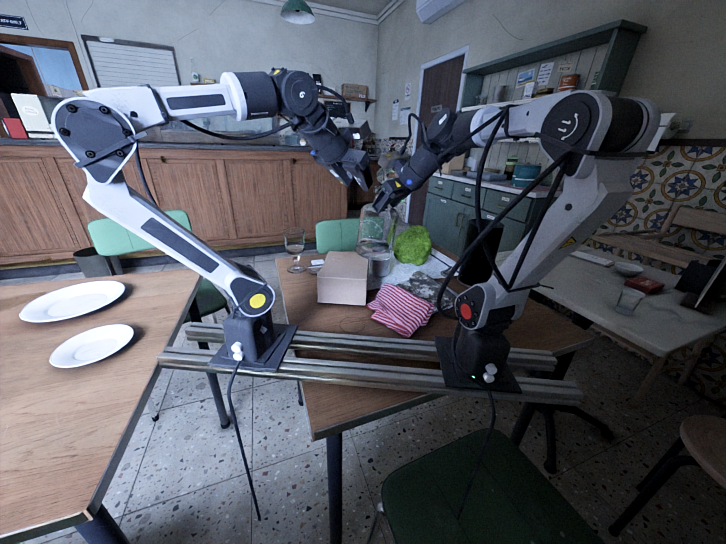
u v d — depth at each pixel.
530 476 0.634
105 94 0.280
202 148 2.278
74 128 0.263
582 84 1.742
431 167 0.530
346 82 4.478
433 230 2.747
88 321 0.637
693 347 1.426
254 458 1.058
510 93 2.231
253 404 1.271
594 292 0.861
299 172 2.659
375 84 4.642
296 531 0.866
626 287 0.900
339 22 4.117
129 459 1.040
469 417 1.249
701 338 0.680
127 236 1.203
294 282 0.843
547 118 0.289
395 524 0.550
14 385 0.472
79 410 0.434
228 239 2.680
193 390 1.329
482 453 0.444
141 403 0.457
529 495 0.596
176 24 3.531
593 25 1.672
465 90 2.455
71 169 2.079
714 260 0.876
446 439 1.152
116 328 0.596
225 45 3.778
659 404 1.348
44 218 2.141
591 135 0.252
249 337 0.465
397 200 0.660
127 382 0.486
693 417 0.789
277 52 4.007
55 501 0.327
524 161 2.183
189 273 0.873
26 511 0.318
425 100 3.395
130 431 0.419
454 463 0.652
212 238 2.633
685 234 1.407
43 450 0.378
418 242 0.910
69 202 2.148
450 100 2.969
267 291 0.464
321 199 2.844
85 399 0.452
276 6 3.796
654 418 1.277
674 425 1.248
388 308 0.696
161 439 1.111
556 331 0.664
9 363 0.515
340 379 0.493
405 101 3.807
